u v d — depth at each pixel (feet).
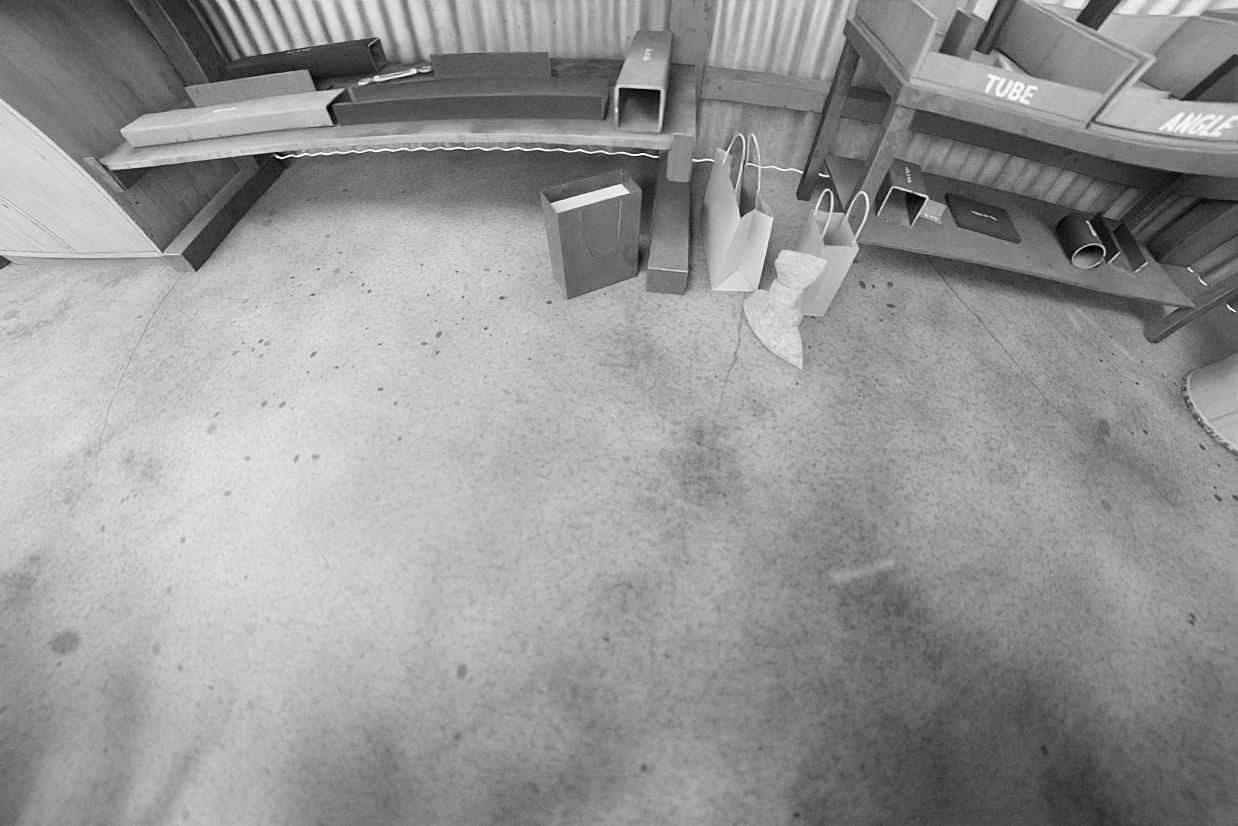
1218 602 2.226
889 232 3.340
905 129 2.466
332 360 3.254
